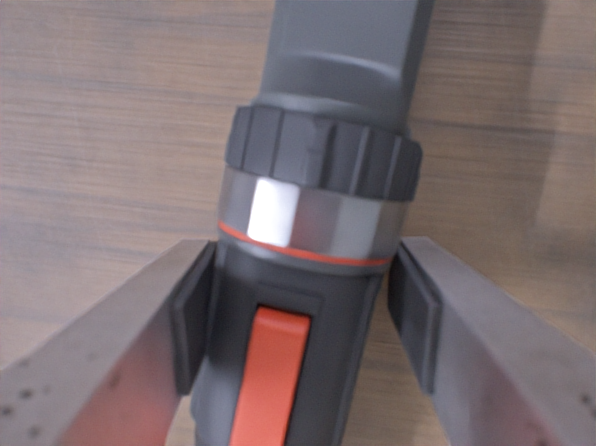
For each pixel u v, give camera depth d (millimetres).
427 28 76
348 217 69
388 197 72
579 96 96
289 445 77
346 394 82
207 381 82
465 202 102
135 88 106
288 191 68
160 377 63
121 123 108
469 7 96
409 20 73
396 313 91
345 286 73
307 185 66
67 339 53
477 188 101
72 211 112
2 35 108
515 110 98
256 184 70
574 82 96
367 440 113
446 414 65
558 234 101
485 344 51
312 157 66
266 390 72
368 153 68
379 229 72
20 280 117
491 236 102
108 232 112
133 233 111
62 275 115
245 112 74
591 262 101
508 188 100
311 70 73
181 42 103
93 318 59
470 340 56
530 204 100
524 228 101
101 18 104
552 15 94
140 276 74
